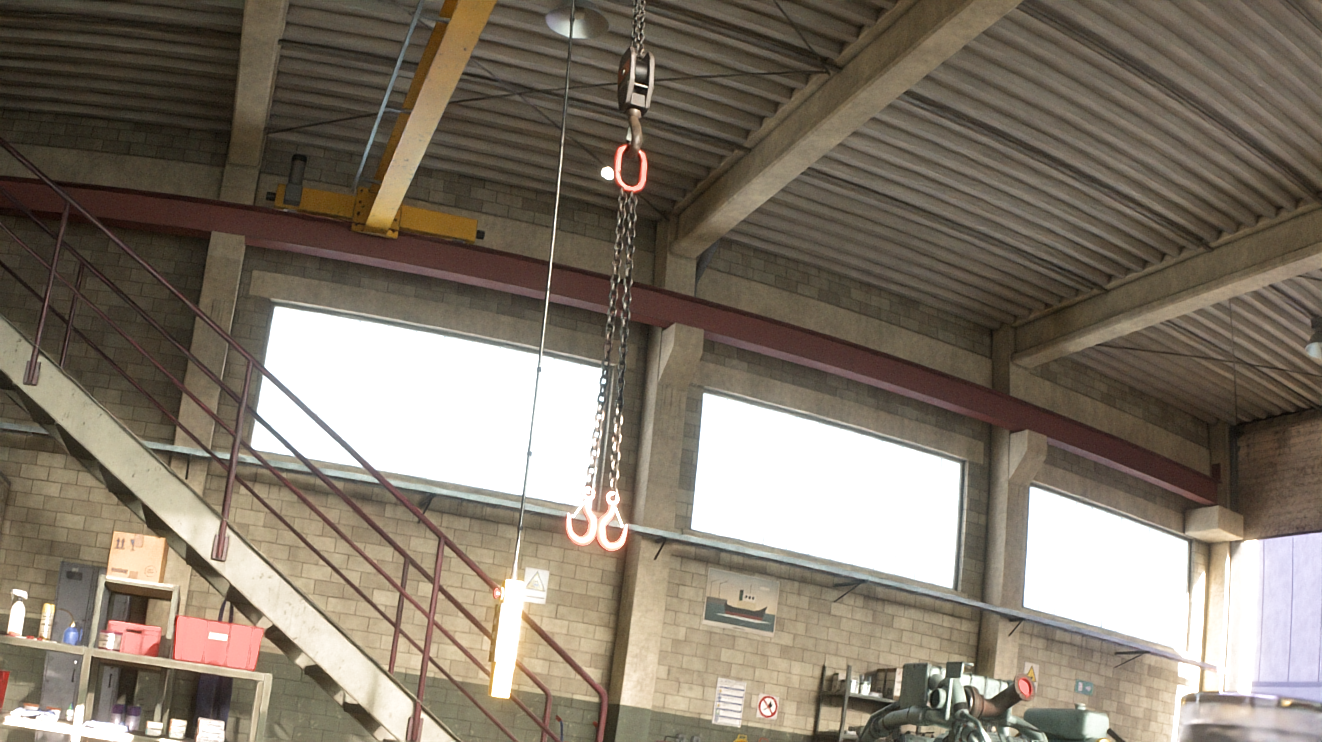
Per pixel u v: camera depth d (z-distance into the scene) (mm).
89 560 10256
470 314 10575
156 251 10284
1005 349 10941
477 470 10706
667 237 10442
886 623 11061
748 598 10886
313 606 7047
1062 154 7226
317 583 10464
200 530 6974
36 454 10196
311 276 10433
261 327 10391
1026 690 5259
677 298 10268
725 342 10389
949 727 5317
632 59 2950
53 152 10140
